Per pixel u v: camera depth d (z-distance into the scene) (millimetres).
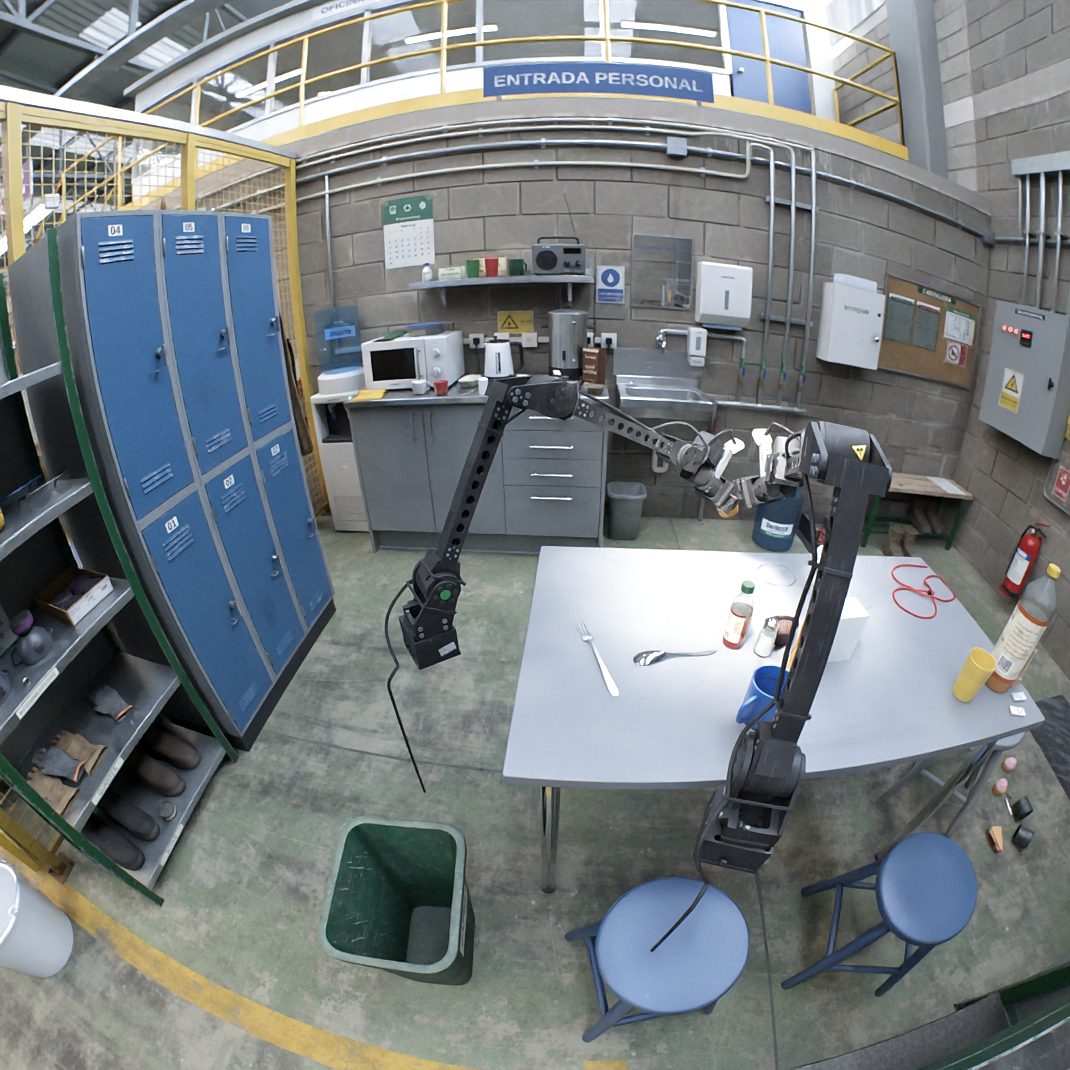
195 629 1207
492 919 1010
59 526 959
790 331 2344
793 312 2286
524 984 839
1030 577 1789
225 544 1363
